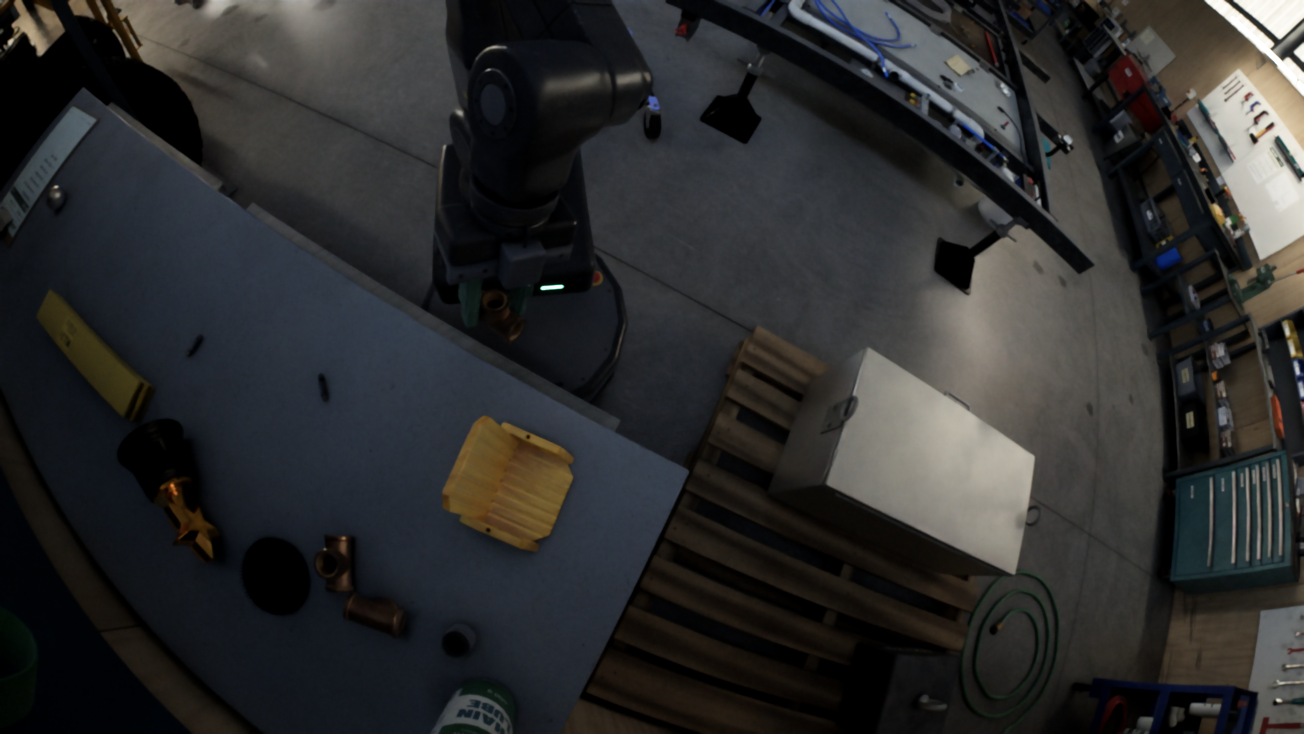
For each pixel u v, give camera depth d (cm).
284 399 40.6
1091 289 242.8
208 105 138.2
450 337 54.1
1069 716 137.0
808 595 120.4
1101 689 125.2
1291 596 90.9
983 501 108.2
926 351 180.0
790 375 142.6
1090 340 222.6
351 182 144.6
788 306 169.6
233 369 39.7
